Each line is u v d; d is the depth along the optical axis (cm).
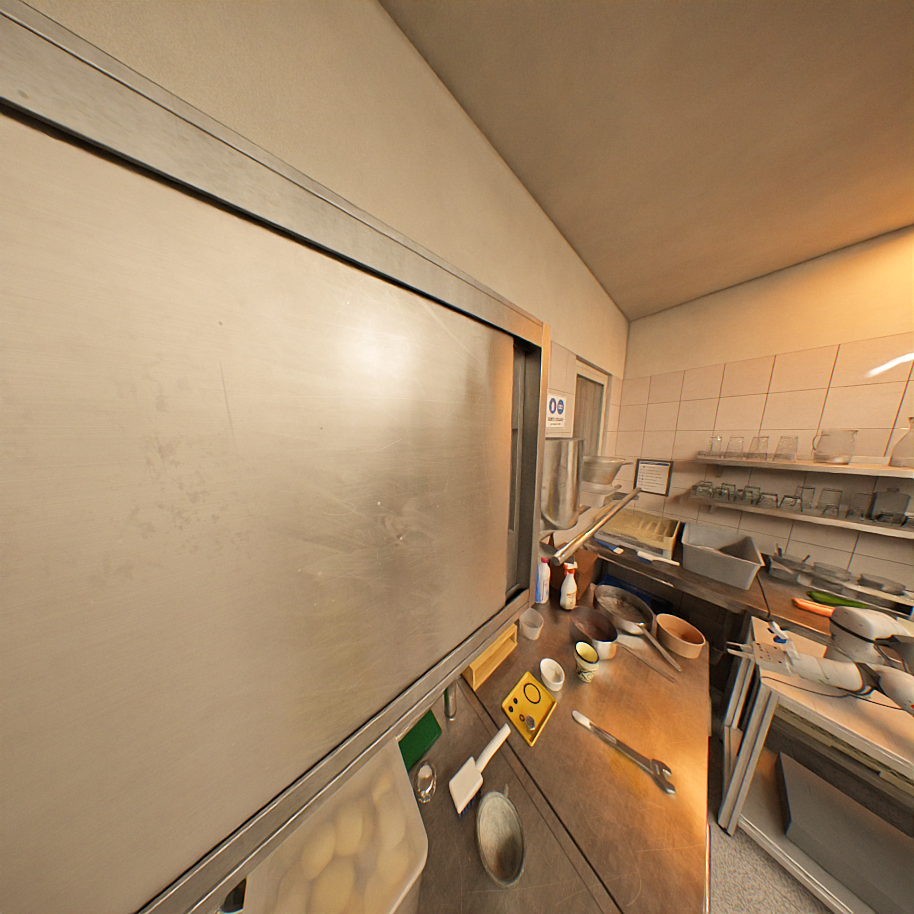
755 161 73.2
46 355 10.8
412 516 26.3
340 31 41.7
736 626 152.2
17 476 10.6
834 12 46.3
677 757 57.5
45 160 10.1
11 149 9.6
